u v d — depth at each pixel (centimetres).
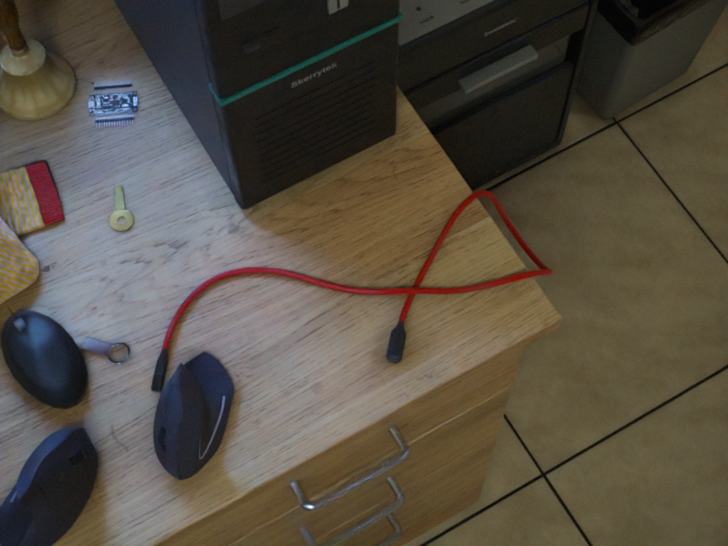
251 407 111.1
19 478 102.0
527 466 184.9
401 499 136.3
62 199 120.4
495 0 160.4
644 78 203.3
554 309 115.1
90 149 122.9
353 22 102.3
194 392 104.9
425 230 118.8
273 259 117.5
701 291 197.2
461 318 114.8
